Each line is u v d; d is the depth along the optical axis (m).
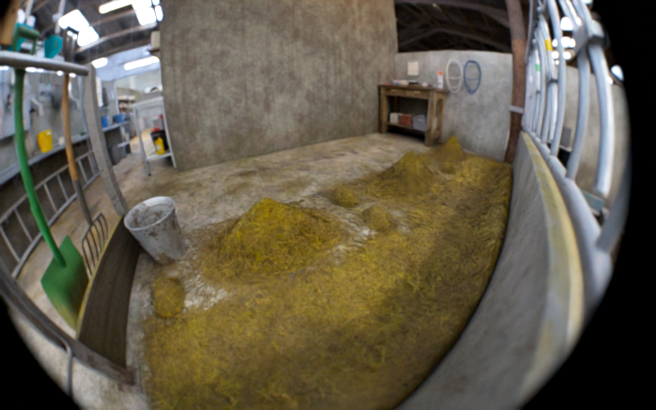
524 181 0.525
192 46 1.516
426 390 0.130
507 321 0.105
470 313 0.307
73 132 1.248
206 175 1.746
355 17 2.290
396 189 1.235
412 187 1.186
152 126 7.431
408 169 1.254
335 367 0.323
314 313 0.527
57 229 0.598
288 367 0.332
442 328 0.305
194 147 1.862
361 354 0.353
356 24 2.337
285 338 0.436
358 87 2.699
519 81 1.136
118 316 0.297
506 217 0.607
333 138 2.747
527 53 0.677
